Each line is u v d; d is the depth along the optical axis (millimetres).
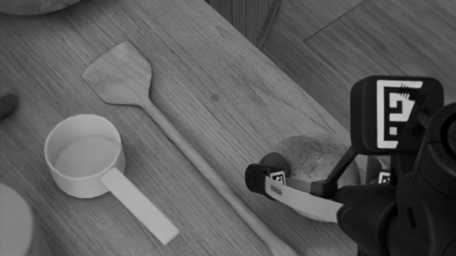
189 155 727
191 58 801
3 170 732
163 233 653
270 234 680
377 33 1621
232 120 759
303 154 665
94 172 727
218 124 757
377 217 457
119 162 701
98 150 740
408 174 405
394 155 476
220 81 784
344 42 1608
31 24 829
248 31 1452
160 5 841
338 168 540
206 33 818
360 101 473
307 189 610
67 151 738
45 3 774
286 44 1607
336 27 1630
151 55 804
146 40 814
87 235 695
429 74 1562
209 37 815
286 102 770
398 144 473
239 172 728
